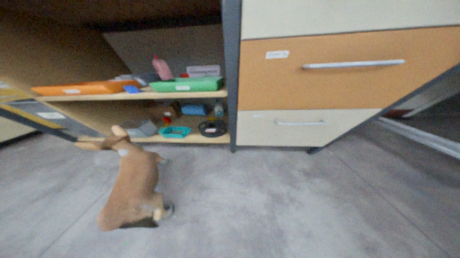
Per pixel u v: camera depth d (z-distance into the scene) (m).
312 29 0.178
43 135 0.971
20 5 0.347
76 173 0.587
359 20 0.167
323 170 0.538
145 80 0.489
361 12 0.160
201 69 0.532
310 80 0.252
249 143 0.541
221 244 0.330
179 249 0.324
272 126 0.411
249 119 0.383
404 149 0.638
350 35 0.182
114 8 0.389
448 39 0.180
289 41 0.193
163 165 0.610
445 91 0.774
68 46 0.431
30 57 0.351
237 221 0.377
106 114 0.561
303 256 0.303
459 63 0.211
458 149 0.403
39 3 0.342
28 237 0.363
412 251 0.302
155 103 0.826
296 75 0.244
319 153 0.639
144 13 0.434
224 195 0.454
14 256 0.326
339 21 0.169
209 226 0.368
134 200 0.295
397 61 0.187
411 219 0.362
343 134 0.438
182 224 0.376
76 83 0.441
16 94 0.640
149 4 0.375
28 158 0.710
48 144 0.842
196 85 0.301
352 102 0.298
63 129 1.058
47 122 0.890
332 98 0.291
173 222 0.382
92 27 0.525
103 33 0.557
